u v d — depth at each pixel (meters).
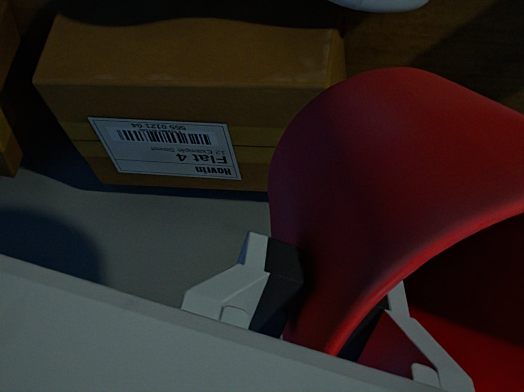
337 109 0.199
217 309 0.134
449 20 0.435
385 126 0.177
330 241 0.158
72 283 0.116
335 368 0.118
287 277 0.153
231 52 0.414
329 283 0.150
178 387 0.103
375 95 0.195
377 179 0.160
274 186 0.212
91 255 0.549
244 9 0.430
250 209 0.556
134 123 0.452
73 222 0.565
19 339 0.102
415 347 0.145
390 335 0.152
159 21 0.437
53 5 0.475
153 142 0.470
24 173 0.593
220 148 0.465
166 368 0.106
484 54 0.457
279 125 0.432
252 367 0.112
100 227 0.560
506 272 0.227
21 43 0.514
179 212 0.561
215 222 0.553
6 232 0.566
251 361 0.113
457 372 0.141
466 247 0.242
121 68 0.422
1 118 0.498
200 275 0.532
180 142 0.465
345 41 0.465
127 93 0.425
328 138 0.190
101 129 0.465
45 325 0.105
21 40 0.515
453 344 0.225
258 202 0.559
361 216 0.154
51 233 0.562
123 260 0.544
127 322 0.111
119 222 0.561
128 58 0.425
